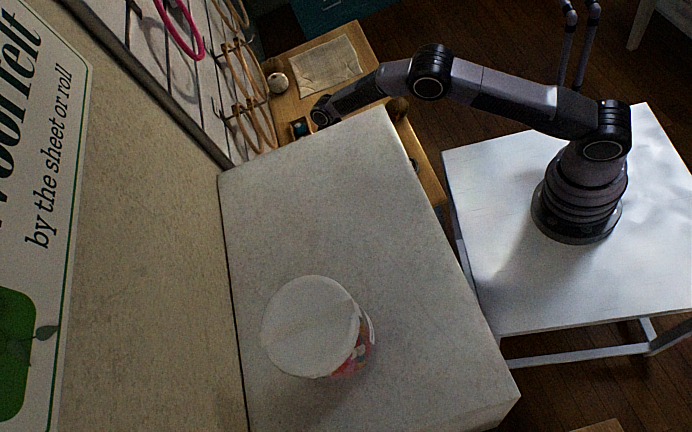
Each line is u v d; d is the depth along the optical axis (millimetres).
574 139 813
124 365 396
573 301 1006
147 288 474
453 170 1274
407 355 537
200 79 887
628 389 1509
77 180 415
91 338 372
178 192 635
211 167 801
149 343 441
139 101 629
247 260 682
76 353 351
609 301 983
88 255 407
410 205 638
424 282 575
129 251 469
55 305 335
